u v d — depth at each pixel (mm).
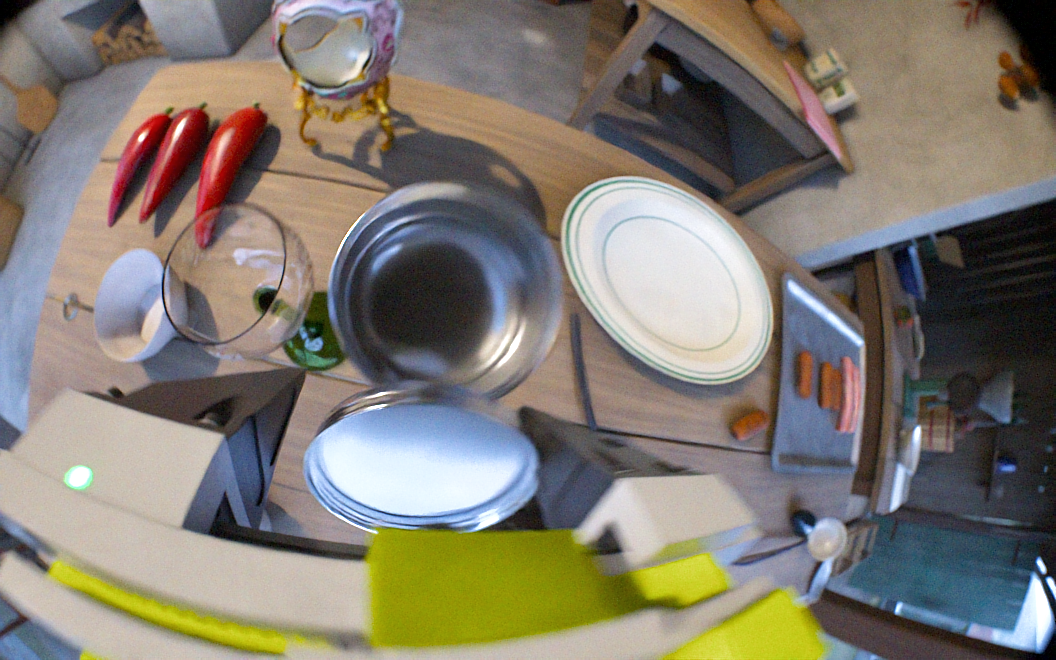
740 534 77
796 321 455
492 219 129
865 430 762
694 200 365
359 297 127
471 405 97
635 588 58
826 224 839
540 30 1272
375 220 110
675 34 580
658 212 361
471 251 139
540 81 1232
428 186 101
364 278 127
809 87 652
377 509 133
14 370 467
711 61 622
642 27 583
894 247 734
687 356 349
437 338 138
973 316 1201
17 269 465
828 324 499
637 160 379
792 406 438
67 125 512
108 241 197
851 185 718
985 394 396
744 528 74
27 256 494
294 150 266
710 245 388
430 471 121
